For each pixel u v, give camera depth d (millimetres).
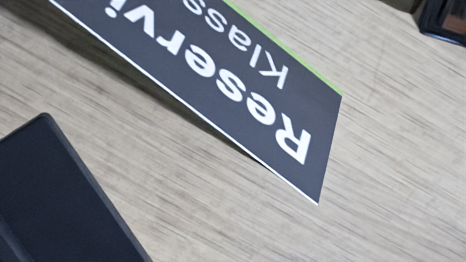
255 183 364
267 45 339
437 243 372
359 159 361
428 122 356
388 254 373
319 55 348
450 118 355
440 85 351
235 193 366
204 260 375
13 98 354
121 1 301
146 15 305
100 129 358
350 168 362
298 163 307
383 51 347
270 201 367
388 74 350
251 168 362
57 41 347
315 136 323
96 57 349
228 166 362
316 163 314
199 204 367
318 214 368
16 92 353
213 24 325
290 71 338
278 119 315
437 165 361
